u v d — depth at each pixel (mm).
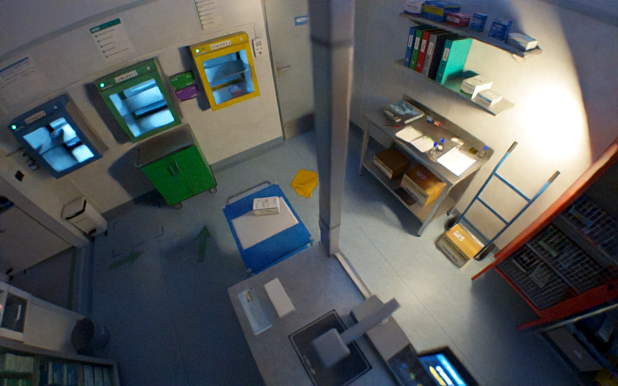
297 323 1047
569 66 1015
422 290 1918
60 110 1563
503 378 1368
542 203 1475
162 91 1970
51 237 2055
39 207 1797
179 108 2328
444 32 1530
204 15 1875
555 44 1030
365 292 1112
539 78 1196
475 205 2084
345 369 899
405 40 2008
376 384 851
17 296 1086
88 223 2282
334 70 522
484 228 2075
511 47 1098
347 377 876
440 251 2145
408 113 2125
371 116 2209
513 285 1496
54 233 2066
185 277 2111
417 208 2234
